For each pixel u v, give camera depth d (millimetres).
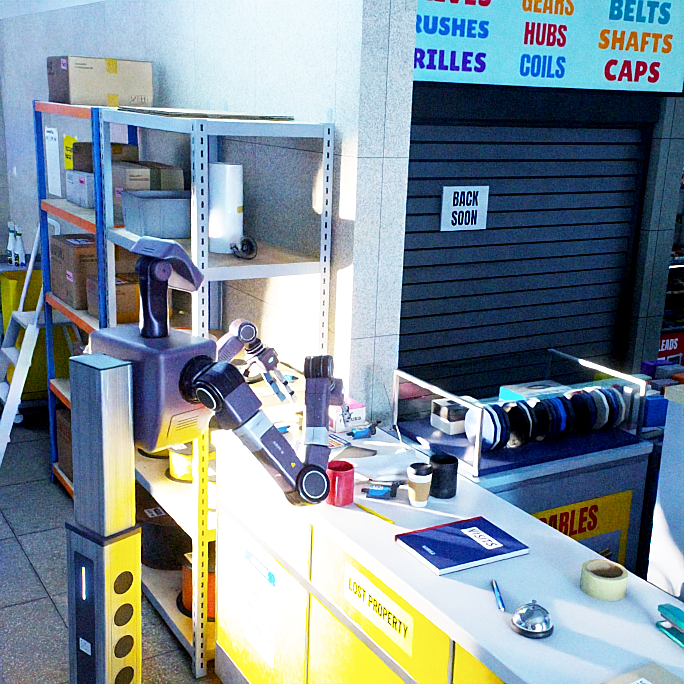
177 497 3441
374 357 3232
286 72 3355
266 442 2275
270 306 3656
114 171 4009
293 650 2647
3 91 7111
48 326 4721
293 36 3285
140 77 4148
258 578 2807
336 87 3075
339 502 2411
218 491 3013
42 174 4539
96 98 4082
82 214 4090
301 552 2545
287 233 3473
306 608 2552
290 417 3602
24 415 5698
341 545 2307
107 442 2258
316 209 3269
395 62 3004
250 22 3555
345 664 2392
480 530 2316
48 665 3367
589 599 2050
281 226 3508
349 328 3157
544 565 2190
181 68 4170
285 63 3354
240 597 2941
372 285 3157
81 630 2415
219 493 3009
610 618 1980
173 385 2277
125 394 2271
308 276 3367
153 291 2334
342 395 2526
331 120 3115
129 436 2307
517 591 2067
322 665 2502
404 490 2573
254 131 2941
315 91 3194
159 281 2342
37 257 6270
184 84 4161
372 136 3022
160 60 4372
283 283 3541
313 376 2421
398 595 2142
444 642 2003
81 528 2351
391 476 2522
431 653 2050
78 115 3853
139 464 3733
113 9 4843
